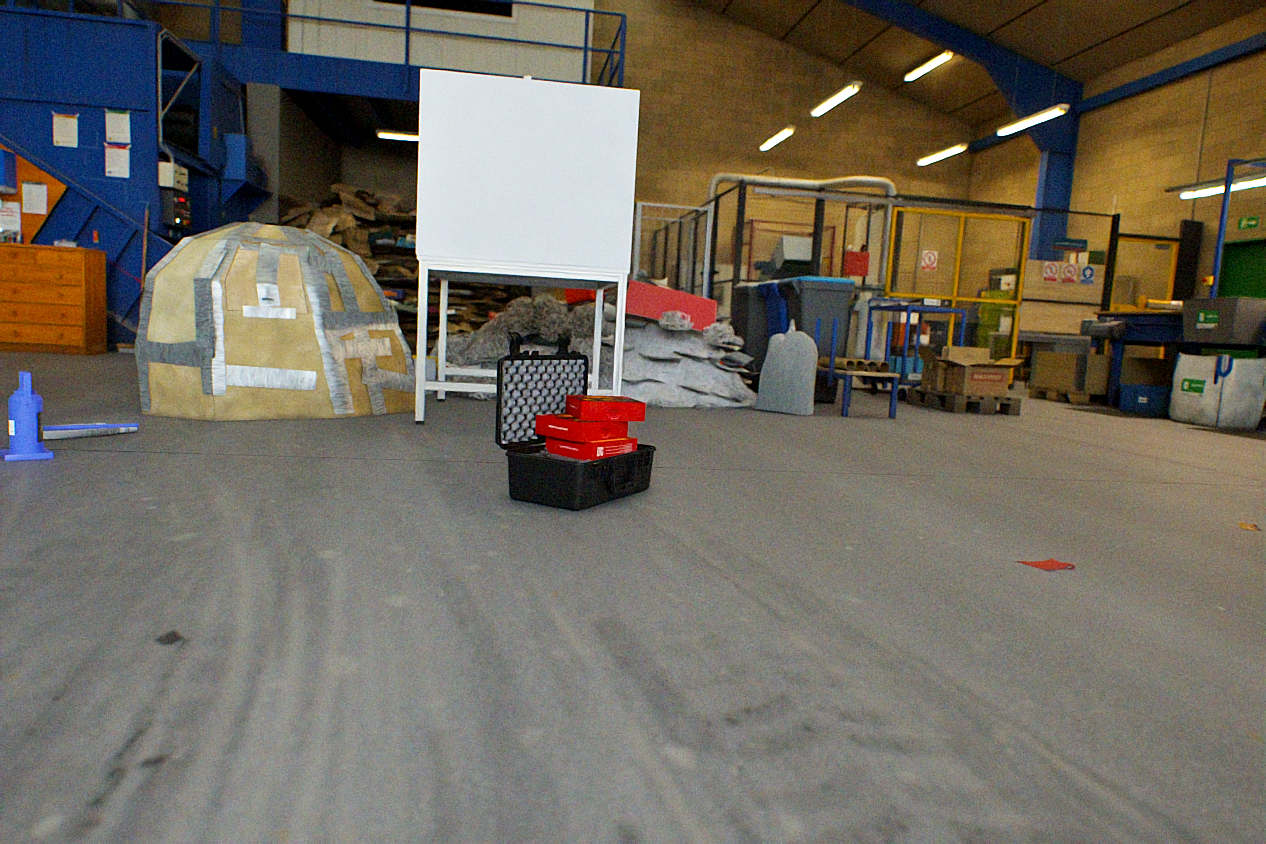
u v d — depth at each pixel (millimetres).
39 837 849
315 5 11020
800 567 2001
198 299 3864
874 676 1378
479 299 11932
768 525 2420
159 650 1317
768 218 16332
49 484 2412
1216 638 1664
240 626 1434
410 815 923
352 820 908
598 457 2598
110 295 8277
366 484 2667
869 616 1675
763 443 4221
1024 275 10869
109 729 1069
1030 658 1498
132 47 8013
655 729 1153
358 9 11107
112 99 8042
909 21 13137
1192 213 11354
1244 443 5656
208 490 2453
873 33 14438
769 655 1442
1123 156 12674
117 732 1062
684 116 15832
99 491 2361
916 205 10435
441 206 4041
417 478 2811
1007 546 2333
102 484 2451
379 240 11474
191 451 3071
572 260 4161
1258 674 1485
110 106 8011
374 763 1025
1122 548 2389
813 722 1201
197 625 1428
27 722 1074
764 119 16075
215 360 3880
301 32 11034
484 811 938
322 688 1219
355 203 11562
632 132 4124
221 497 2374
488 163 4046
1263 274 10435
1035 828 967
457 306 11388
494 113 4021
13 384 4918
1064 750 1160
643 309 6156
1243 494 3484
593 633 1497
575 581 1792
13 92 7905
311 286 4146
